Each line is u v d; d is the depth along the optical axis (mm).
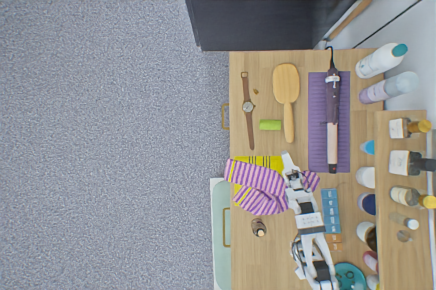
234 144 979
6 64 1729
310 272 729
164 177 1729
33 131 1729
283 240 979
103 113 1729
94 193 1729
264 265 979
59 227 1729
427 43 821
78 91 1729
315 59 979
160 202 1729
